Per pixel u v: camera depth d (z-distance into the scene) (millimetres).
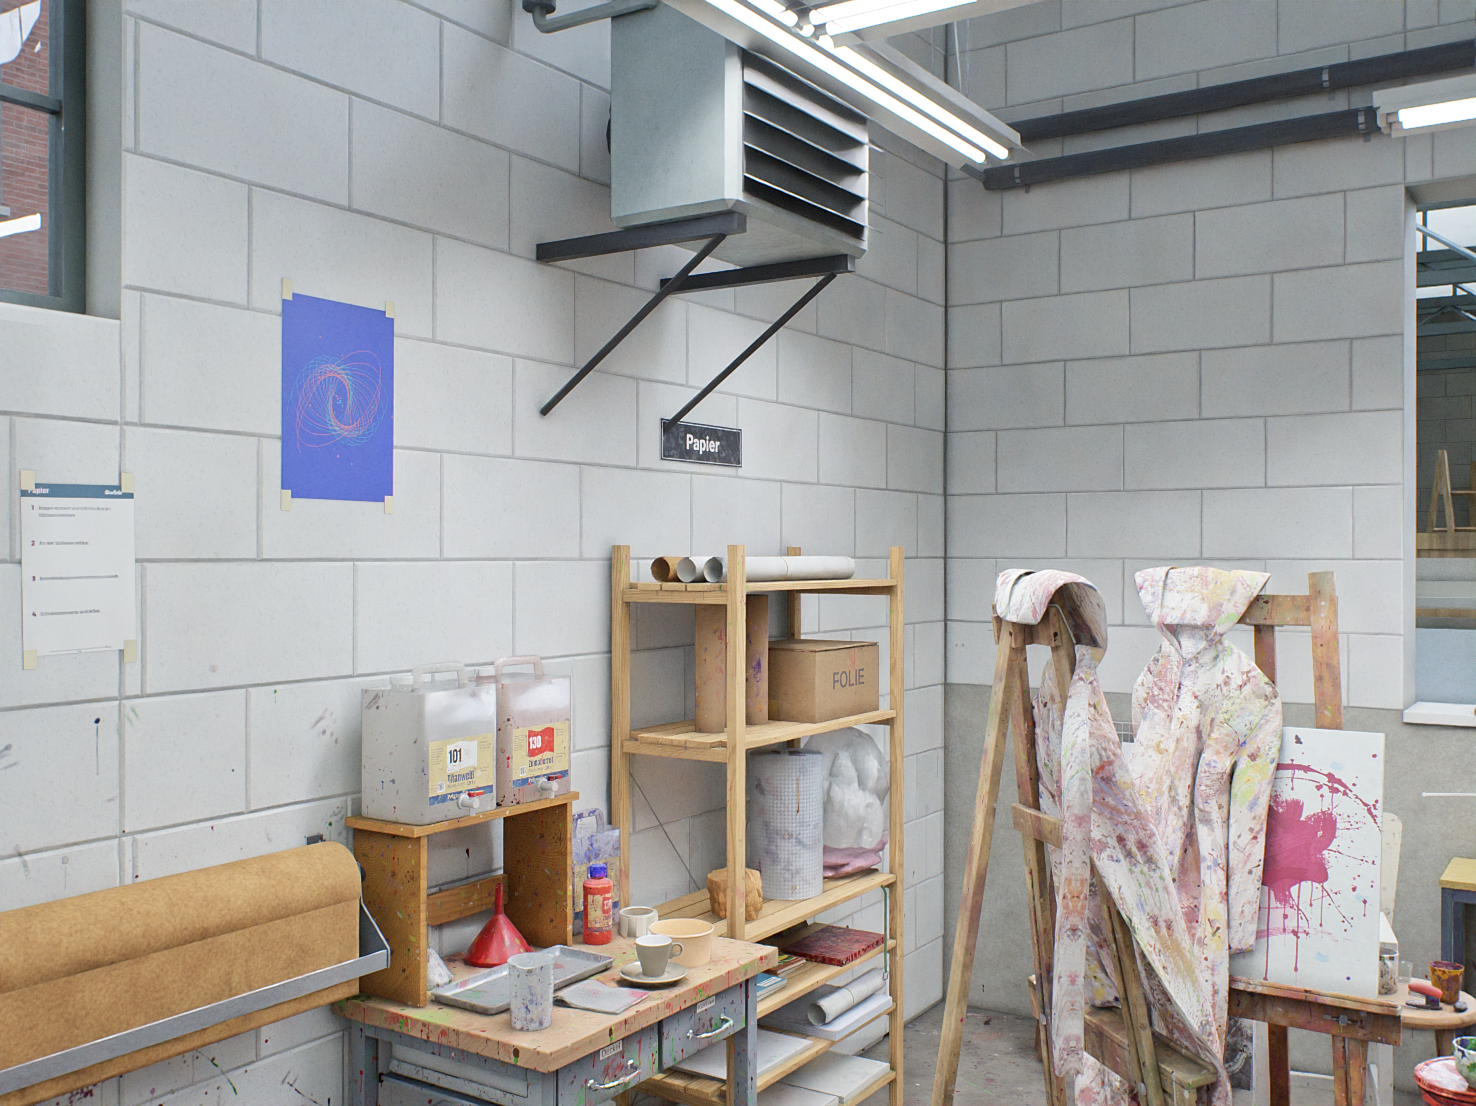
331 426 2884
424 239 3108
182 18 2590
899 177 5106
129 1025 2294
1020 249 5276
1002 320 5318
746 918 3647
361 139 2953
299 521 2818
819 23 3001
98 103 2529
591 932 3240
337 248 2900
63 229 2514
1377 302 4582
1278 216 4756
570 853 3184
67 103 2520
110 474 2469
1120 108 4951
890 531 5049
